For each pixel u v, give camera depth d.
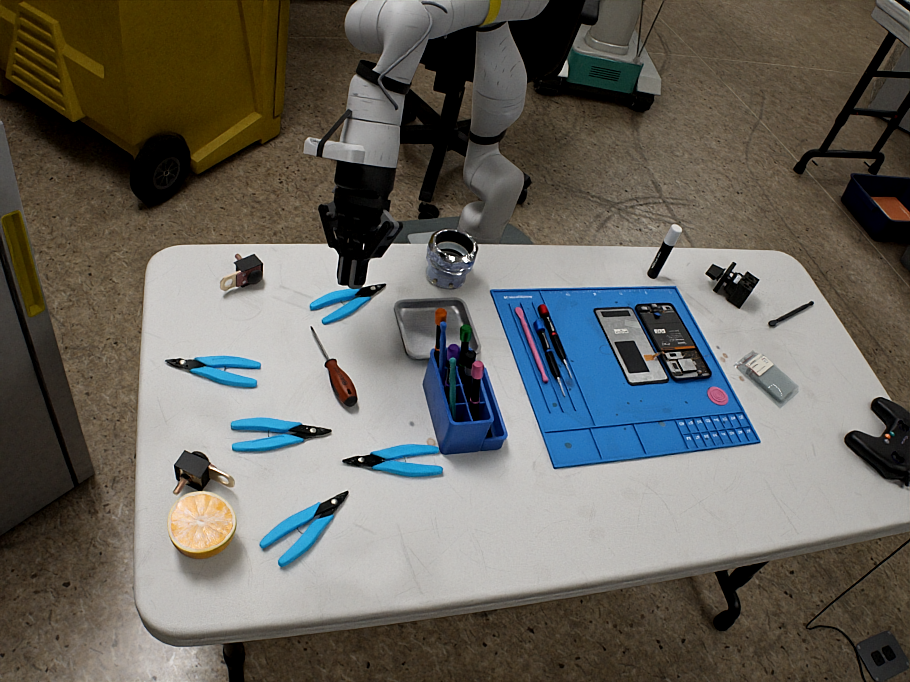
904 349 2.396
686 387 1.161
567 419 1.068
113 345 1.727
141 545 0.816
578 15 1.747
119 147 2.053
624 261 1.336
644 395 1.131
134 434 1.590
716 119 3.153
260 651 1.355
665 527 0.986
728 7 4.185
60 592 1.334
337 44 2.866
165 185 2.039
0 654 1.235
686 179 2.761
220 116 2.133
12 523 1.366
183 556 0.819
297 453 0.941
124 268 1.889
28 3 1.827
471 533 0.921
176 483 0.876
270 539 0.847
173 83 1.893
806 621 1.640
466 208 1.516
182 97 1.952
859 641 1.632
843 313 2.443
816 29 4.339
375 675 1.374
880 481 1.125
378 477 0.944
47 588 1.332
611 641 1.519
